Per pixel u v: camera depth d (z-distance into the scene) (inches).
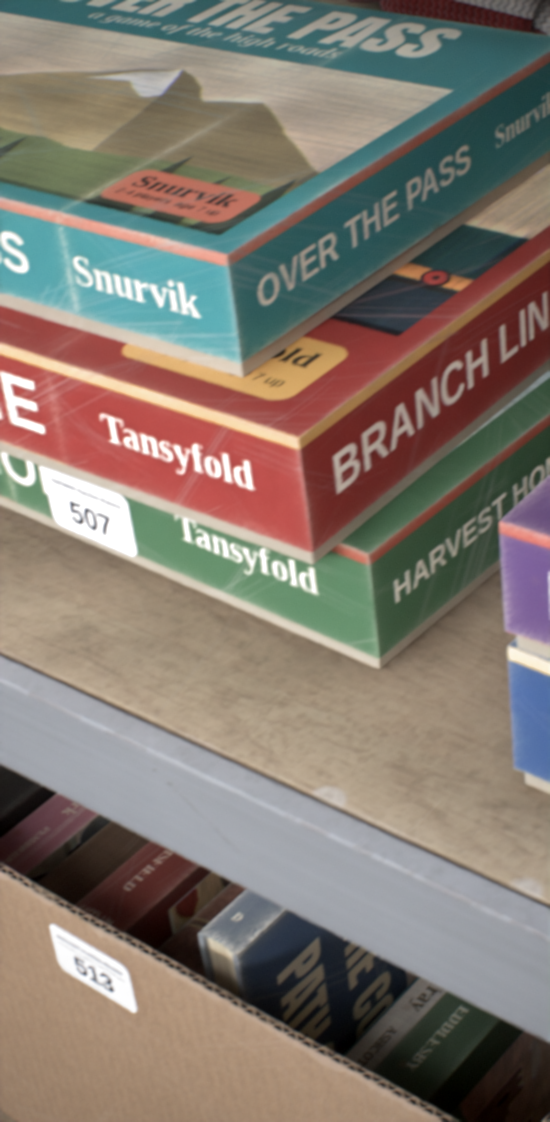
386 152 27.13
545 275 28.52
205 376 26.28
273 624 28.58
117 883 36.04
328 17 32.25
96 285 26.95
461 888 23.58
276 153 27.55
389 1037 33.79
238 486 25.95
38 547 31.06
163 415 26.20
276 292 25.98
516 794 24.86
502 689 26.69
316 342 26.75
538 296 28.53
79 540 31.09
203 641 28.42
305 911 25.99
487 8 39.48
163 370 26.56
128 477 27.48
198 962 35.35
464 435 28.18
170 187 26.95
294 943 32.58
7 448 29.30
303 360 26.35
